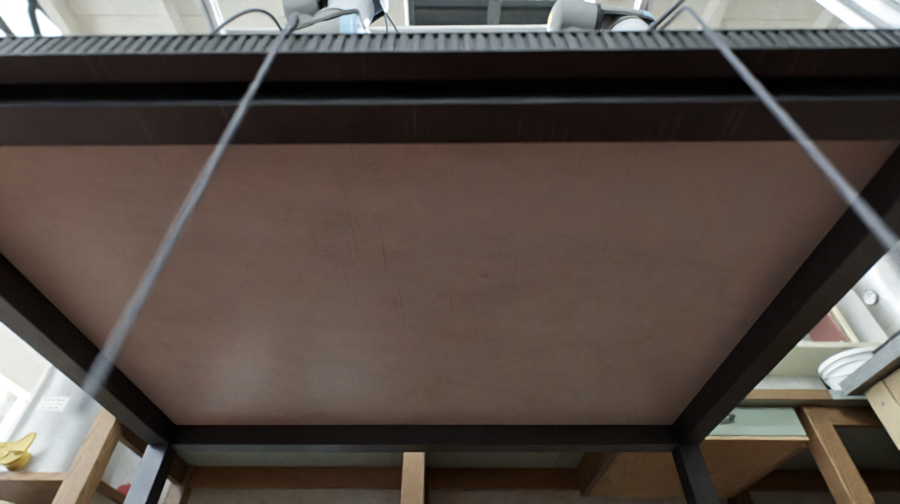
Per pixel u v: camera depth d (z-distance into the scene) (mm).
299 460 1698
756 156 578
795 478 1722
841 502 1219
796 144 566
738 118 486
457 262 722
